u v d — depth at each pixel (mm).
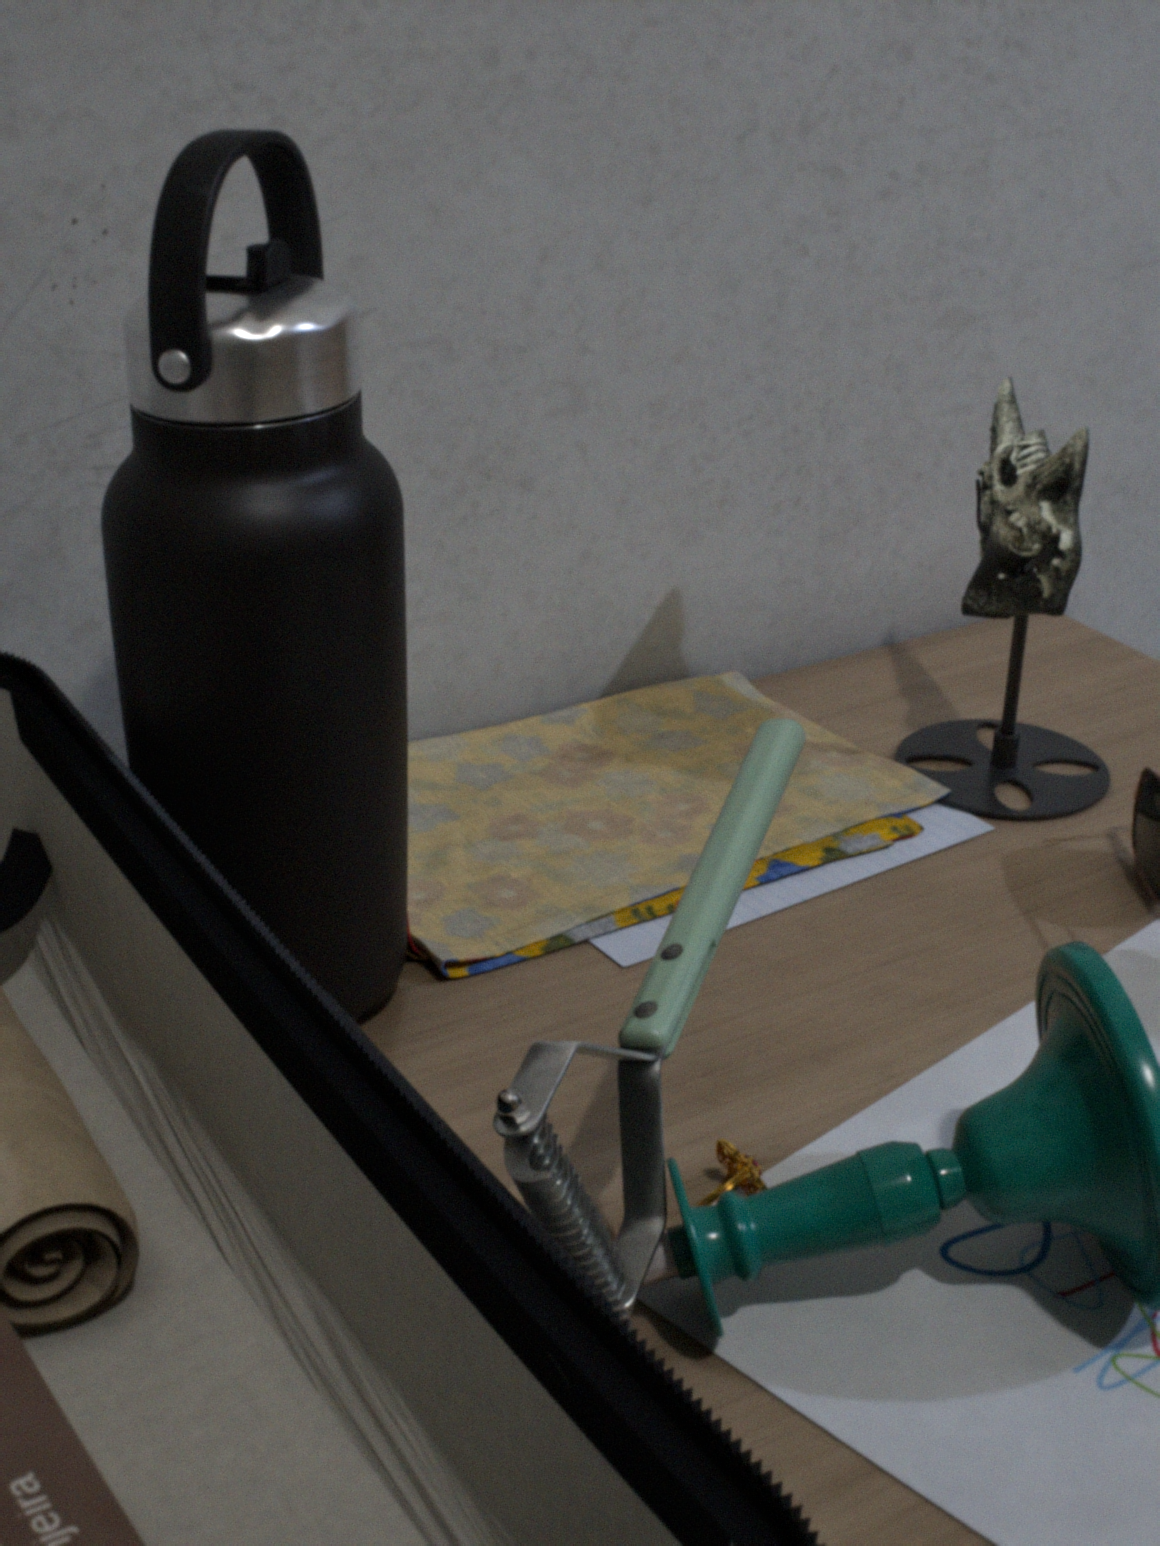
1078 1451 456
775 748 572
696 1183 554
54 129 608
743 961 662
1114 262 900
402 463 736
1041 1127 478
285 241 557
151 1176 531
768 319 803
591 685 831
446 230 705
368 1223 423
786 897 699
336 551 534
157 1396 462
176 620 534
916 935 678
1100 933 680
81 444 662
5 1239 464
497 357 740
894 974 655
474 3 671
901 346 848
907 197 816
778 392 821
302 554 528
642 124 731
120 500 536
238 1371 467
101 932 574
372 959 606
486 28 678
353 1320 452
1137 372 939
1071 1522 435
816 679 873
